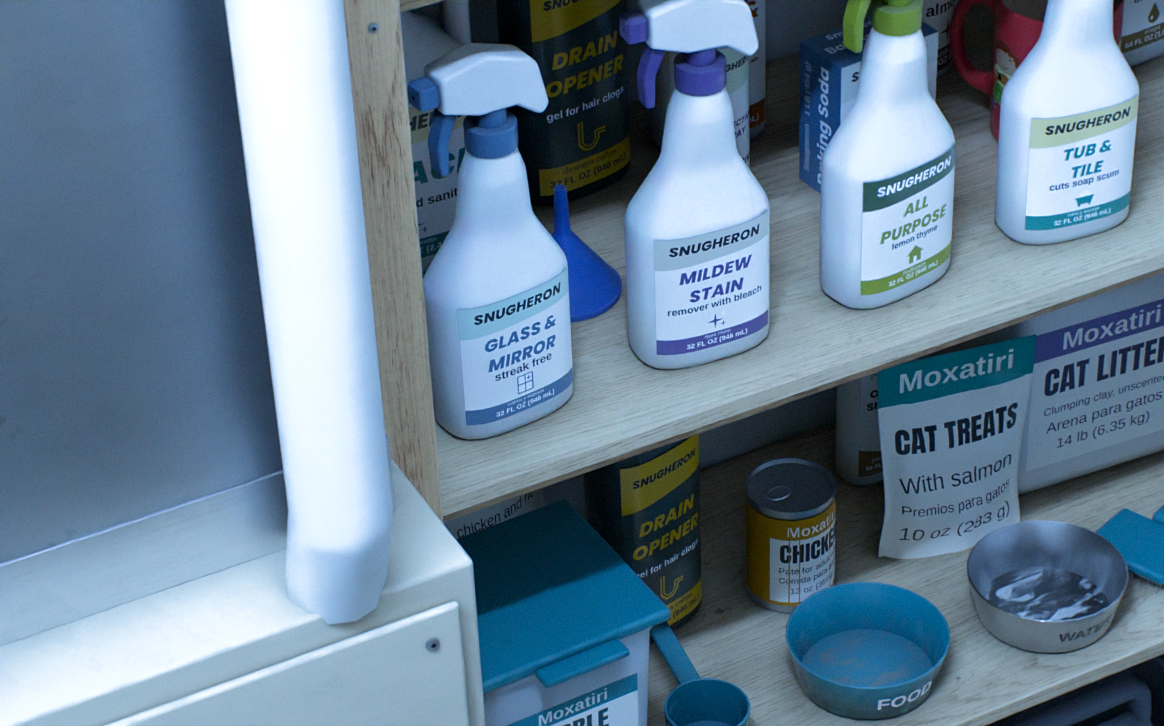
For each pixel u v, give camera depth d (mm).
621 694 2186
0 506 1434
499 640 2130
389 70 1745
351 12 1711
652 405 2024
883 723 2337
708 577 2492
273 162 1309
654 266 2001
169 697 1470
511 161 1900
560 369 2002
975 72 2299
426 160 2103
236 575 1516
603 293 2117
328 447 1402
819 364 2056
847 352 2066
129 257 1392
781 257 2167
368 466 1419
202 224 1402
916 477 2452
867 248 2071
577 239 2113
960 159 2268
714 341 2048
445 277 1933
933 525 2475
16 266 1366
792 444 2638
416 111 2077
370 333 1385
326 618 1489
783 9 2388
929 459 2443
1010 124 2118
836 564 2500
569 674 2106
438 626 1523
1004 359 2424
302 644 1493
